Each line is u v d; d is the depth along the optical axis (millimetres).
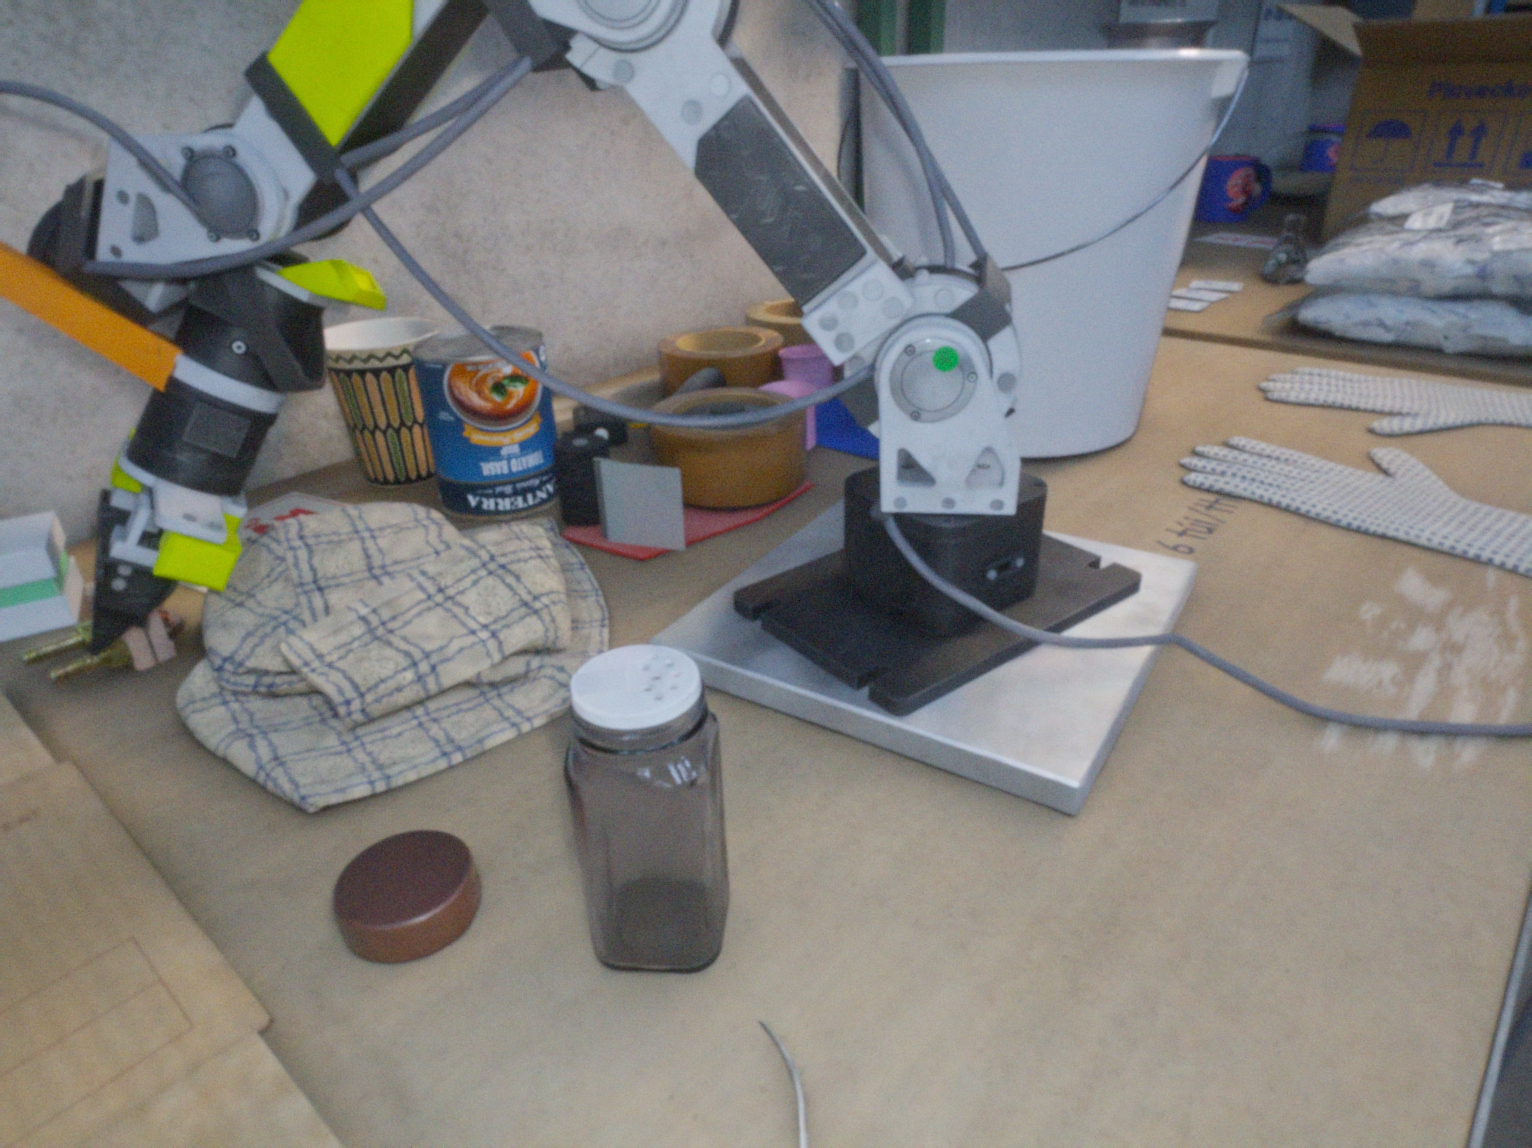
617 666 299
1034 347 668
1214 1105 278
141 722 463
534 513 664
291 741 427
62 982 308
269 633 453
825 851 373
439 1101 287
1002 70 588
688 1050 299
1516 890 344
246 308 449
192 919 330
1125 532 610
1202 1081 285
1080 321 659
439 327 696
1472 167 1305
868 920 342
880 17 1055
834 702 431
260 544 498
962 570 446
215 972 310
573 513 625
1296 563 566
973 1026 303
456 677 450
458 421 623
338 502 692
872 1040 300
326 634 448
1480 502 632
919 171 647
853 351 415
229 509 486
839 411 829
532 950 335
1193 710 444
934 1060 294
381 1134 279
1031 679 440
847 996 315
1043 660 453
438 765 420
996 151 611
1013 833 378
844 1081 288
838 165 746
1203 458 701
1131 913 341
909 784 405
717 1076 291
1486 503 630
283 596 473
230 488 493
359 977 328
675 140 392
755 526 636
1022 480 477
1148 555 544
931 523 437
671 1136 275
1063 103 588
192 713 441
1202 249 1450
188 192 413
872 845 375
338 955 336
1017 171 613
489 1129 279
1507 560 551
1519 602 519
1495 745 415
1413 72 1307
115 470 488
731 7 384
